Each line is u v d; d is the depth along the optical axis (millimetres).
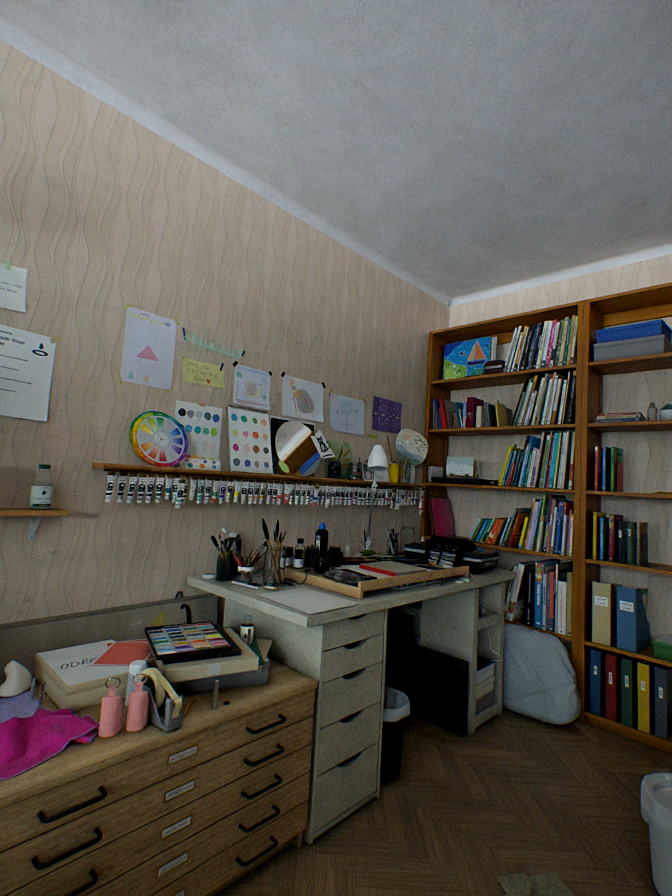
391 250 2957
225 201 2244
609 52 1587
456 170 2190
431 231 2714
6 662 1573
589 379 2709
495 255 2947
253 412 2321
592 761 2185
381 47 1608
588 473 2675
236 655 1481
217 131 2038
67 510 1643
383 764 1921
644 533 2532
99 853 1111
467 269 3153
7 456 1615
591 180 2212
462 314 3609
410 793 1870
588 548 2666
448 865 1534
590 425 2657
